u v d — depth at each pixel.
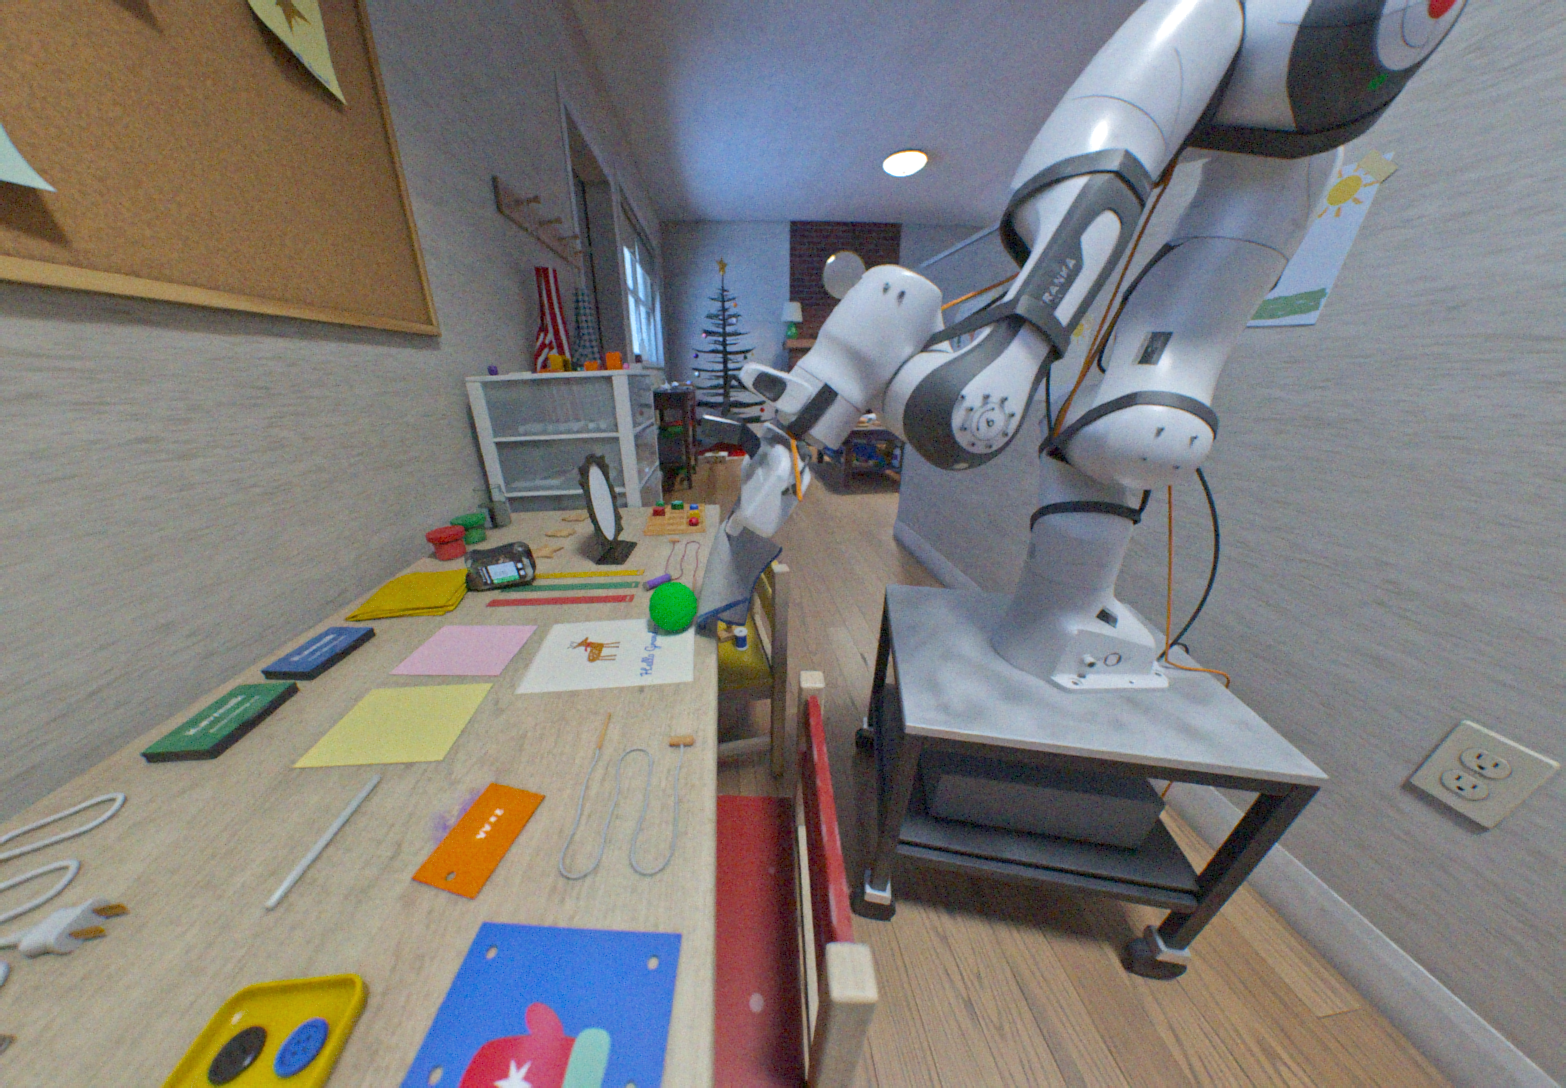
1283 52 0.272
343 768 0.348
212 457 0.478
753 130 2.831
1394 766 0.511
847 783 0.905
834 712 1.107
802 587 1.769
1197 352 0.381
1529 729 0.410
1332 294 0.555
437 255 0.902
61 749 0.347
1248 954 0.584
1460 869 0.455
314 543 0.609
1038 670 0.553
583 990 0.214
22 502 0.332
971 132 2.832
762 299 4.903
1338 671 0.567
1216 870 0.480
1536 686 0.406
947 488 1.714
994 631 0.660
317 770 0.345
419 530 0.839
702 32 1.964
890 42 2.034
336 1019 0.200
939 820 0.608
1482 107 0.417
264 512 0.538
